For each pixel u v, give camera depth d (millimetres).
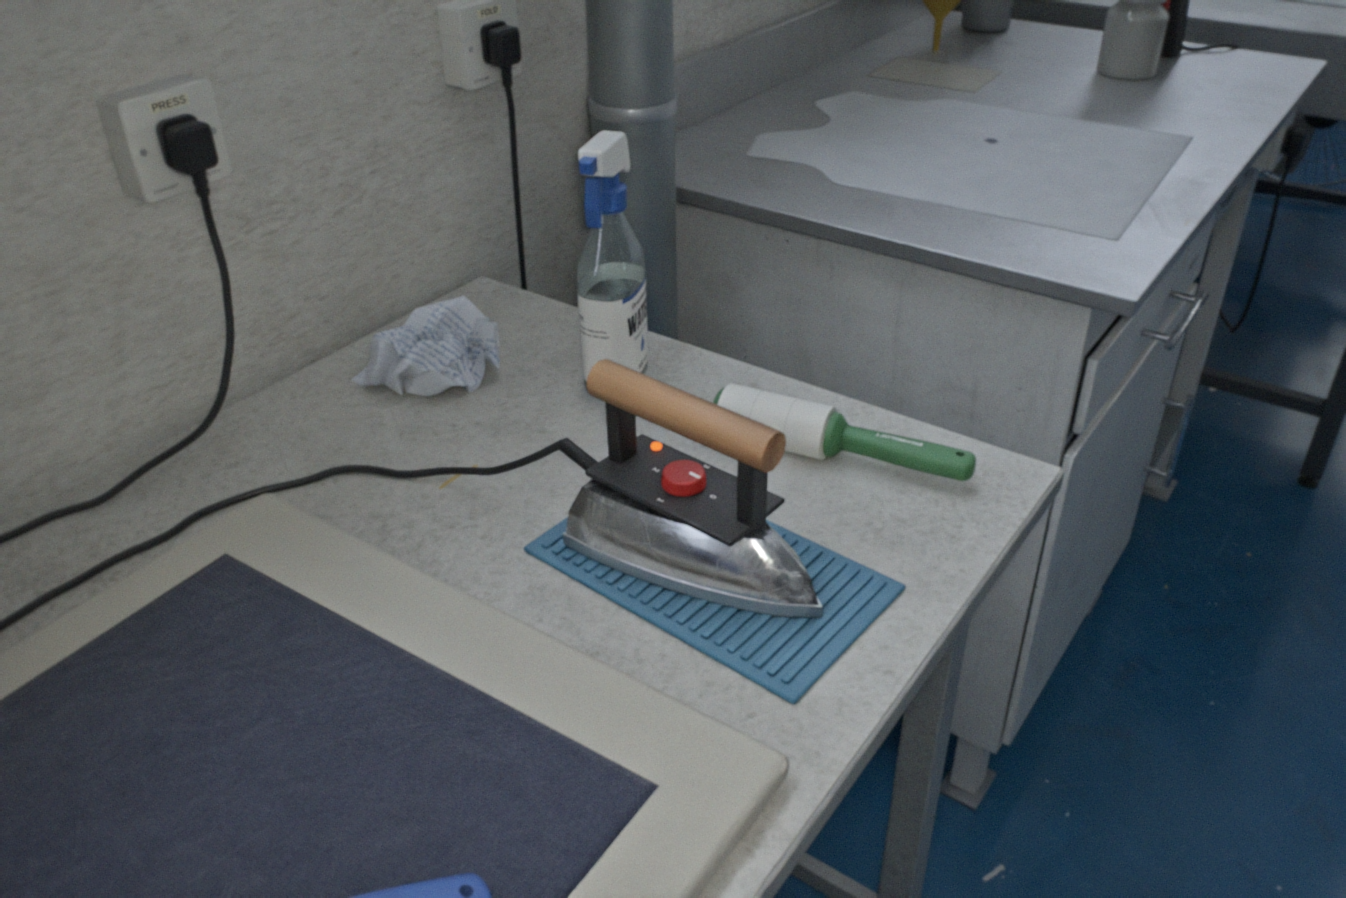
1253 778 1666
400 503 938
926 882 1528
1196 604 1985
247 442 1019
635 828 637
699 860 619
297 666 746
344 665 746
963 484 950
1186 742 1725
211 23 961
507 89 1203
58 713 714
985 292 1240
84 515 930
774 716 736
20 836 637
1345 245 3257
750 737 693
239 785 665
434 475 959
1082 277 1147
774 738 721
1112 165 1415
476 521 916
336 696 723
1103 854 1561
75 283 934
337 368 1130
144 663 750
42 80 862
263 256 1078
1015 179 1379
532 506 932
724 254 1433
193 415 1069
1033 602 1405
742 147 1492
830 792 687
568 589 844
